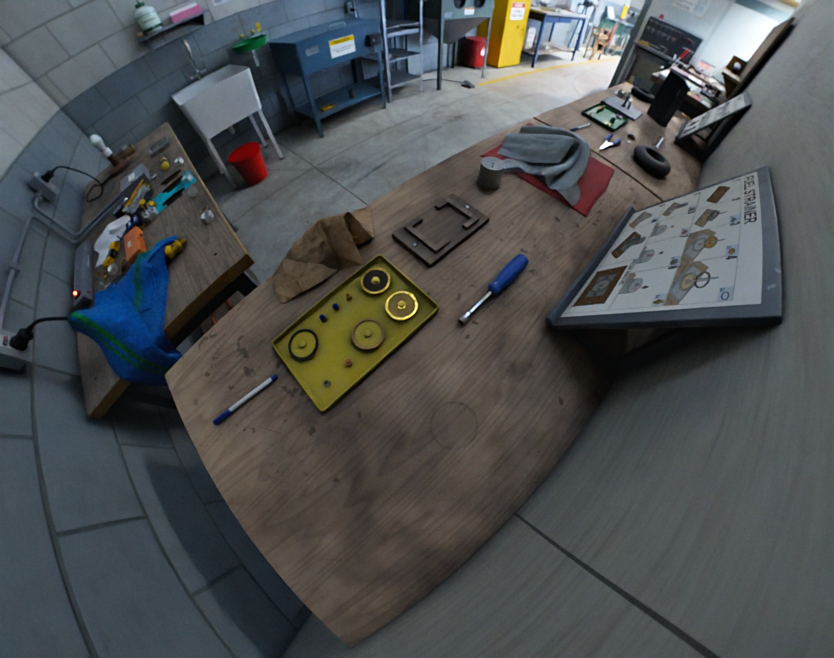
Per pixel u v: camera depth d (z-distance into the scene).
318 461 0.385
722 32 1.364
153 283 0.486
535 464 0.377
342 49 1.571
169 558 0.346
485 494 0.364
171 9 0.859
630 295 0.334
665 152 0.744
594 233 0.550
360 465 0.383
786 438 0.085
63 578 0.161
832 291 0.092
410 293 0.478
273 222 1.739
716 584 0.070
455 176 0.617
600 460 0.282
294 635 0.416
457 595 0.257
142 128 1.289
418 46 2.418
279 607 0.467
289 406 0.417
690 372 0.232
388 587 0.309
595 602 0.123
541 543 0.240
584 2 2.903
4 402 0.214
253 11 1.210
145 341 0.429
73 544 0.204
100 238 0.591
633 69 2.458
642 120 0.848
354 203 1.774
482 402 0.418
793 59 0.285
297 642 0.377
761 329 0.153
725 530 0.087
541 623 0.139
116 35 0.753
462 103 2.391
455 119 2.234
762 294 0.156
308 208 1.775
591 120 0.787
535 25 3.027
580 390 0.419
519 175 0.620
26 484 0.190
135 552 0.291
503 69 2.950
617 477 0.228
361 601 0.298
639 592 0.104
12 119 0.412
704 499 0.116
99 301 0.428
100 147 0.649
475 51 2.640
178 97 1.286
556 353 0.445
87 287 0.486
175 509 0.462
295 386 0.430
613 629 0.095
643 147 0.661
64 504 0.230
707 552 0.087
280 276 0.481
